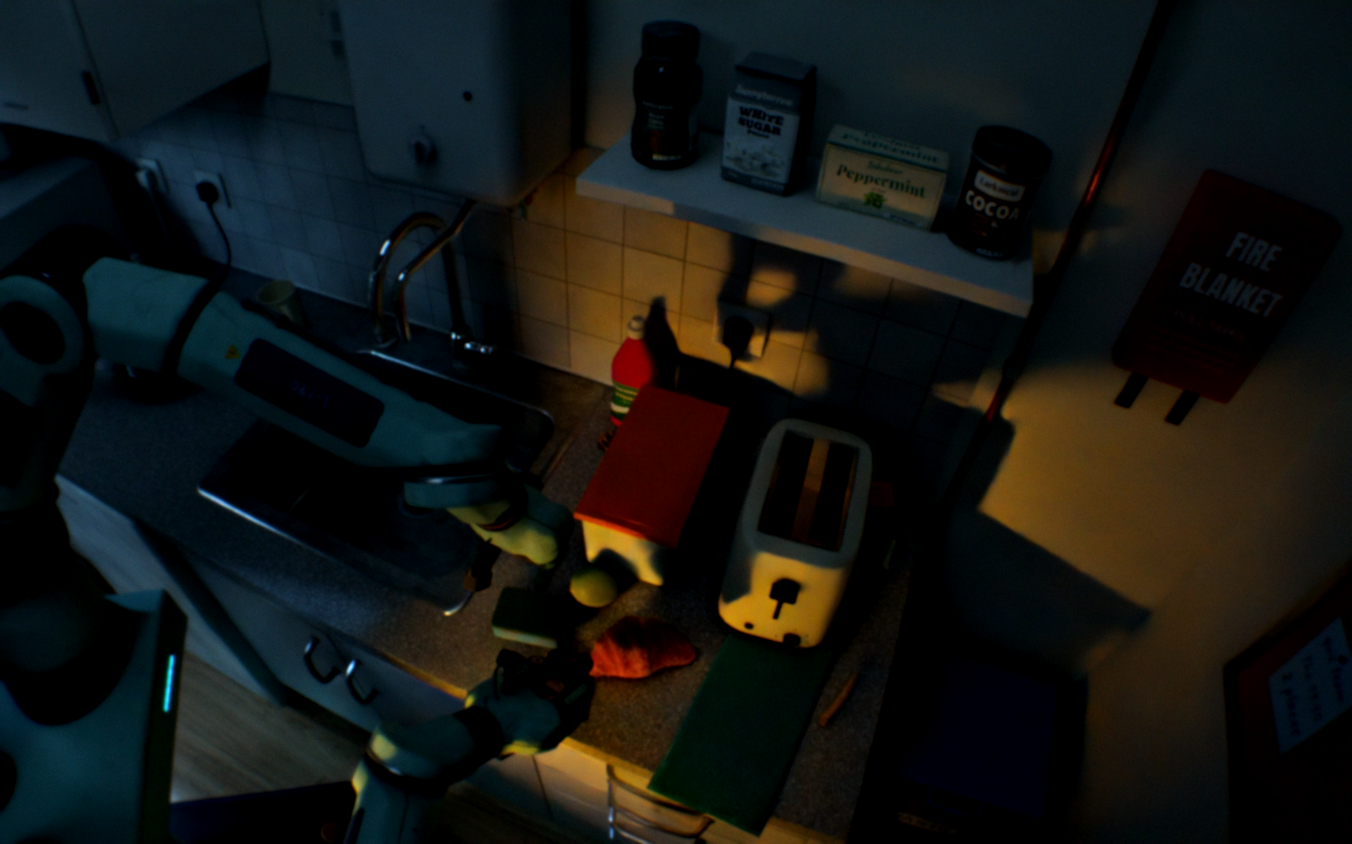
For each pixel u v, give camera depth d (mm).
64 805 639
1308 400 868
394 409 569
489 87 810
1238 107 688
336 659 1241
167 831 701
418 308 1405
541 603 995
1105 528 1162
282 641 1330
